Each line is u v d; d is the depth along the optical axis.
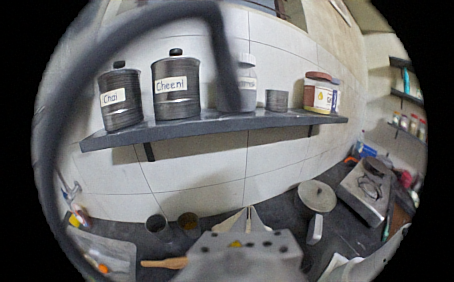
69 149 0.138
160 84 0.132
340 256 0.146
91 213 0.225
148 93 0.206
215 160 0.320
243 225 0.125
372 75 0.480
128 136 0.120
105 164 0.214
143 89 0.198
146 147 0.242
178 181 0.309
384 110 0.456
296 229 0.316
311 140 0.433
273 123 0.182
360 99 0.554
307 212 0.344
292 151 0.412
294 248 0.053
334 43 0.289
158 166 0.274
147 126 0.130
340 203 0.362
